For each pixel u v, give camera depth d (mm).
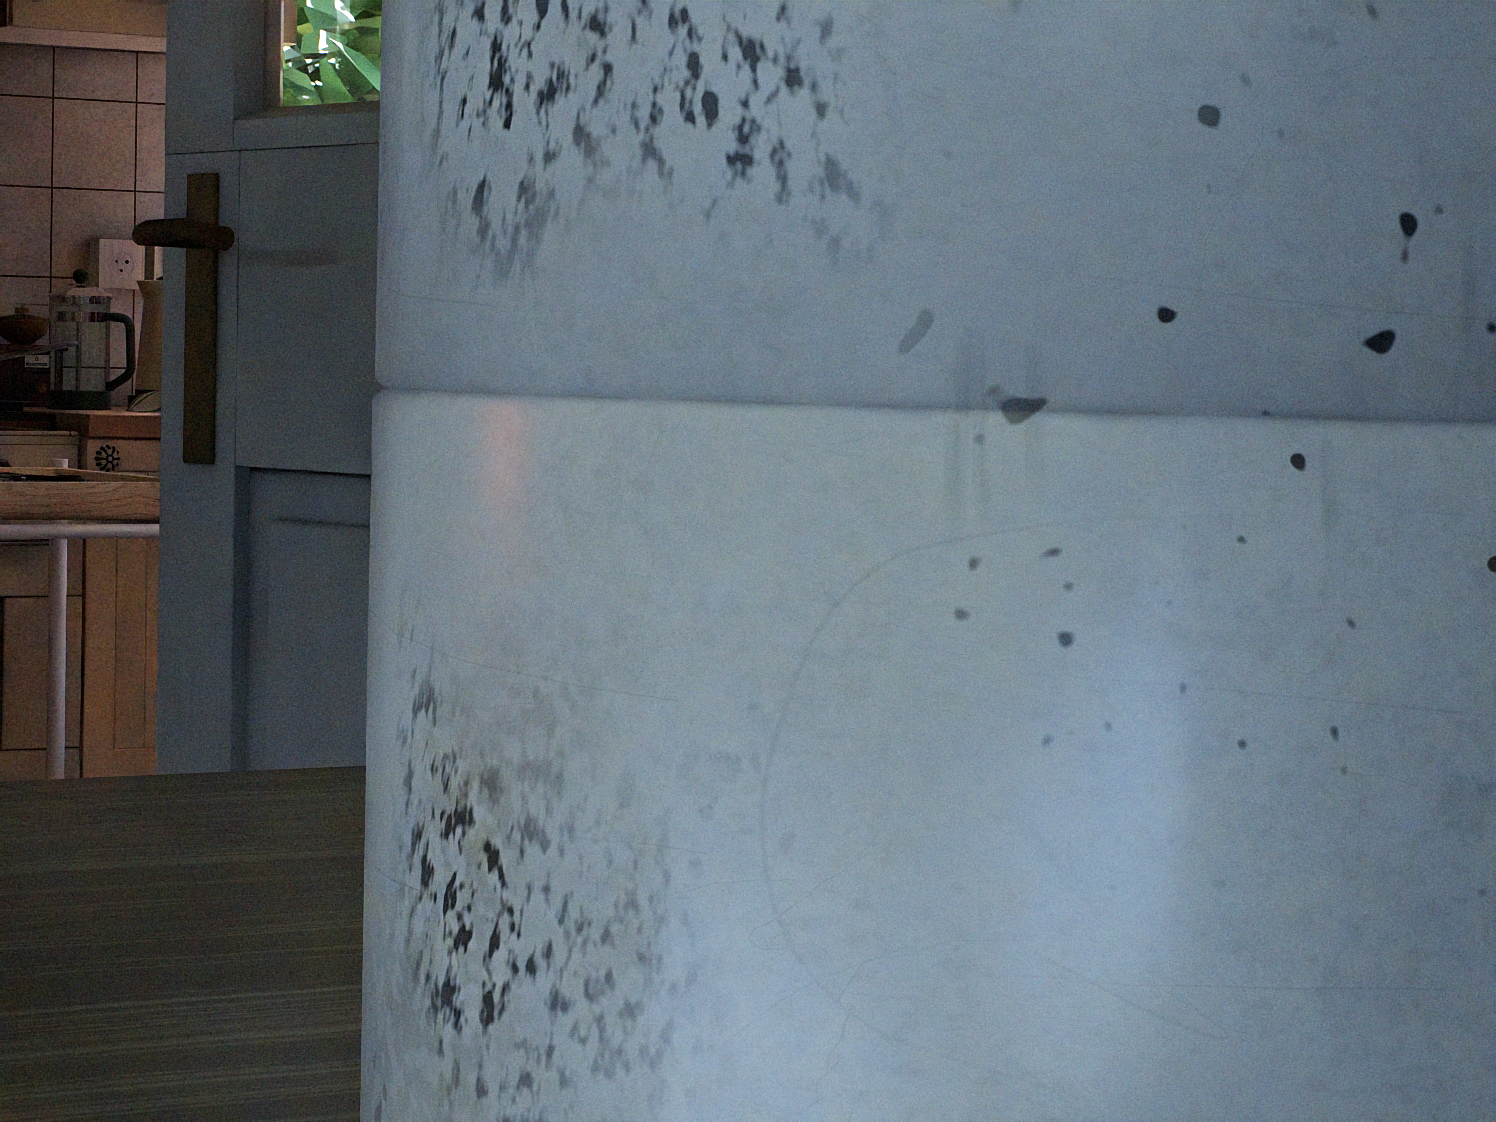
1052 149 177
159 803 1192
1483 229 177
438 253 202
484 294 196
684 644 186
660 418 187
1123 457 177
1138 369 177
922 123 179
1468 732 178
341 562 2573
